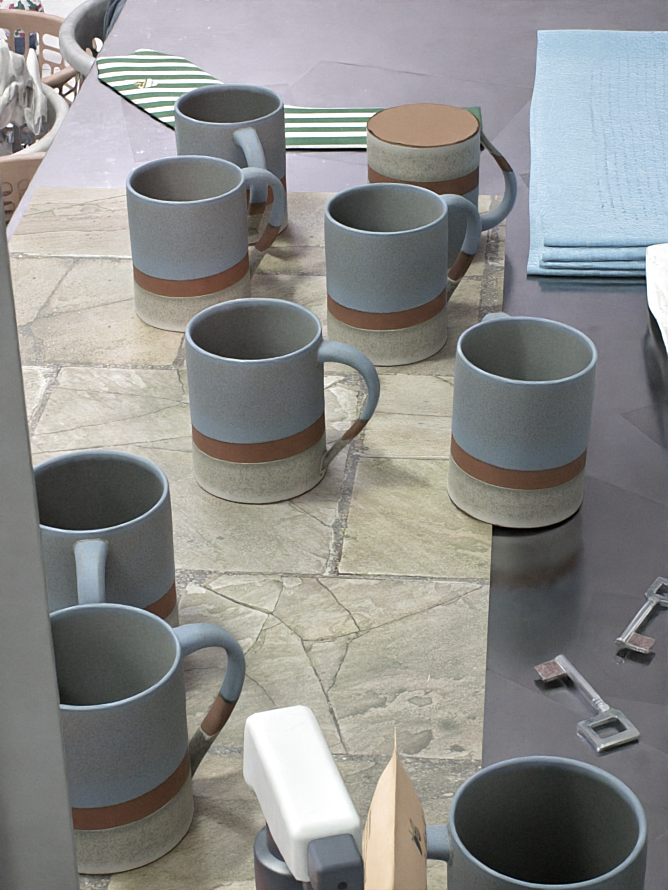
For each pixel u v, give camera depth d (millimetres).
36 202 1623
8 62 2925
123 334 1430
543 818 898
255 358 1275
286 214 1568
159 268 1409
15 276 1511
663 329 1355
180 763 966
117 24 1980
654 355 1393
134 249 1421
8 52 2909
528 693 1081
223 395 1203
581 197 1568
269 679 1091
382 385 1361
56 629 982
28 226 1585
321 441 1246
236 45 1924
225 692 1002
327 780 651
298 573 1175
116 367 1389
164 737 944
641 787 1015
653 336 1416
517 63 1869
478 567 1177
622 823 872
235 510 1234
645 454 1284
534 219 1572
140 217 1397
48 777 528
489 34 1935
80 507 1119
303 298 1471
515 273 1504
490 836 895
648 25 1946
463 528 1212
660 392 1350
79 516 1122
